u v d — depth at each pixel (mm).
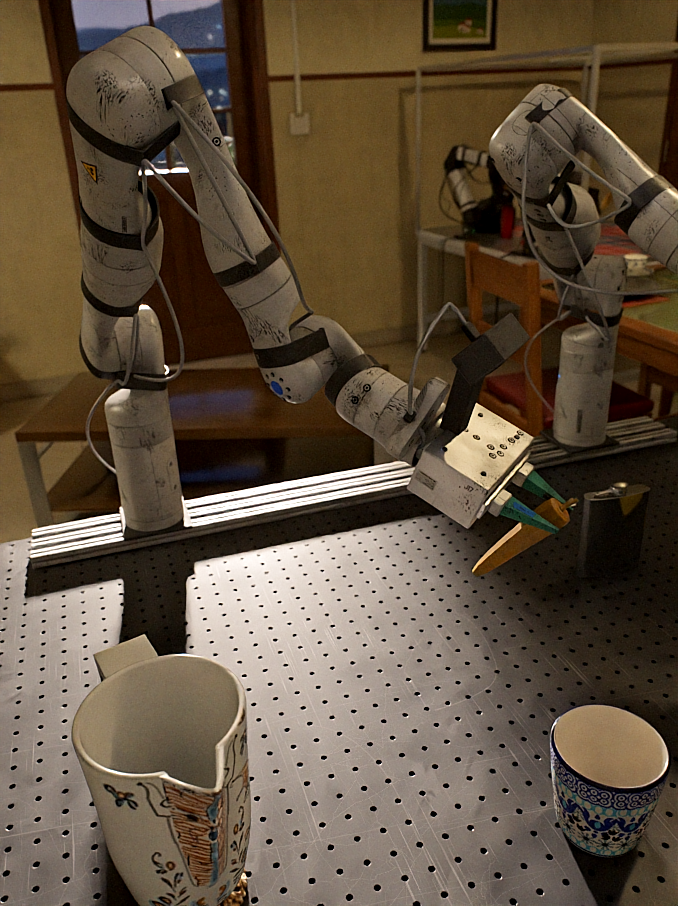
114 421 1084
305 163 4051
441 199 4400
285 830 697
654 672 865
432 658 903
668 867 648
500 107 4311
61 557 1128
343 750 780
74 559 1132
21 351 3913
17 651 947
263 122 3893
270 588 1048
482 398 2589
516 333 718
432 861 663
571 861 657
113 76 649
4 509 2884
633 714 679
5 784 759
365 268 4400
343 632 954
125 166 710
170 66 681
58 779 762
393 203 4308
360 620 975
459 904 626
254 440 2973
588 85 4425
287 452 2857
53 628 986
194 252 4216
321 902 633
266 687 870
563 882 645
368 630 956
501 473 748
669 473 1311
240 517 1194
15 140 3545
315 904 631
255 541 1163
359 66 3957
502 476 749
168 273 4209
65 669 912
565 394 1344
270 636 953
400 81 4060
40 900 645
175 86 683
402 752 775
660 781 613
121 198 753
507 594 1012
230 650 932
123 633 971
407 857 667
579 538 1023
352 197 4211
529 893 632
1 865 677
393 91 4067
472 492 733
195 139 737
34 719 839
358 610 994
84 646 953
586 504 993
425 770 753
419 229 4151
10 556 1153
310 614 991
